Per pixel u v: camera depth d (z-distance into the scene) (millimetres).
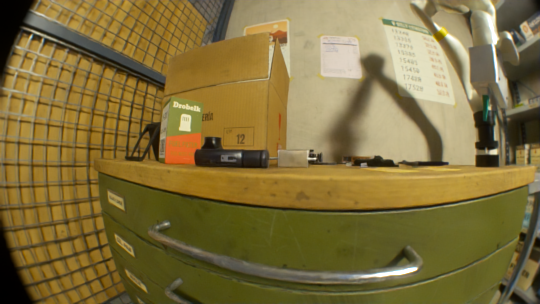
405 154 697
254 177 147
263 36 351
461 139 617
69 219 155
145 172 179
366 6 747
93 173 274
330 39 787
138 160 260
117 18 241
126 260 208
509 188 81
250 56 360
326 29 794
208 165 227
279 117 480
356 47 758
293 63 822
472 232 100
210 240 159
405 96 702
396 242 123
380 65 732
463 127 614
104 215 226
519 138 424
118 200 201
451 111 636
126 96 384
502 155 506
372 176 130
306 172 171
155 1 363
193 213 164
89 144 250
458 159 620
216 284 157
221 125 371
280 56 427
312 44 806
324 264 135
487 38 99
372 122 736
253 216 150
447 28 615
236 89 368
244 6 914
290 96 818
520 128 403
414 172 149
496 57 91
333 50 782
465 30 565
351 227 133
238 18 914
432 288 106
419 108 684
